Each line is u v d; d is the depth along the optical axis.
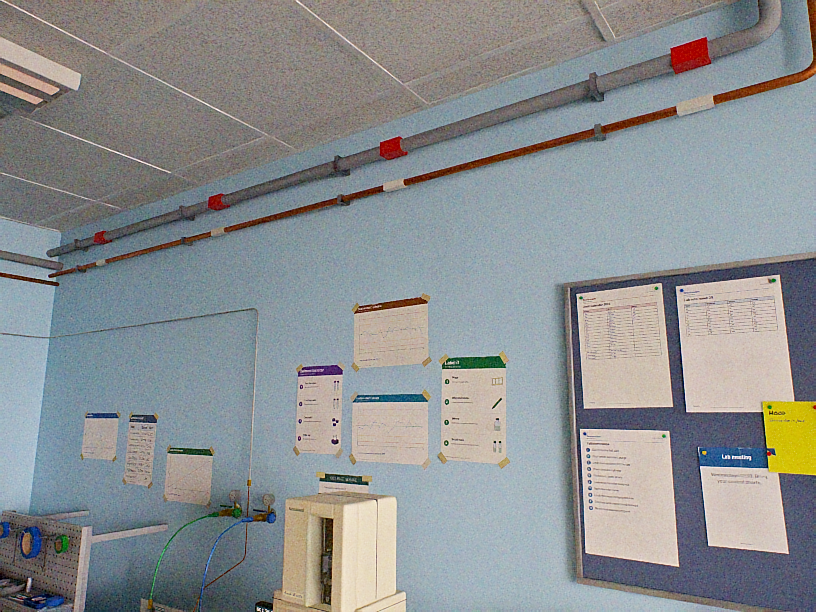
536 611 1.521
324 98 1.919
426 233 1.899
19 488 3.064
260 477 2.163
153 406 2.606
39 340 3.208
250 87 1.859
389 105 1.960
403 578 1.758
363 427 1.926
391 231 1.983
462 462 1.704
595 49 1.653
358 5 1.487
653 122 1.537
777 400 1.281
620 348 1.486
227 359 2.368
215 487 2.294
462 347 1.761
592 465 1.482
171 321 2.625
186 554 2.332
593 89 1.571
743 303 1.346
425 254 1.889
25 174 2.550
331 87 1.855
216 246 2.520
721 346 1.358
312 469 2.025
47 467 3.050
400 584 1.761
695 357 1.385
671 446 1.388
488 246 1.761
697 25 1.511
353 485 1.914
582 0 1.461
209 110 2.004
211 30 1.587
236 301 2.390
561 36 1.604
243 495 2.199
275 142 2.225
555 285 1.623
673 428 1.391
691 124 1.482
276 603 1.359
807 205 1.316
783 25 1.398
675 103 1.512
